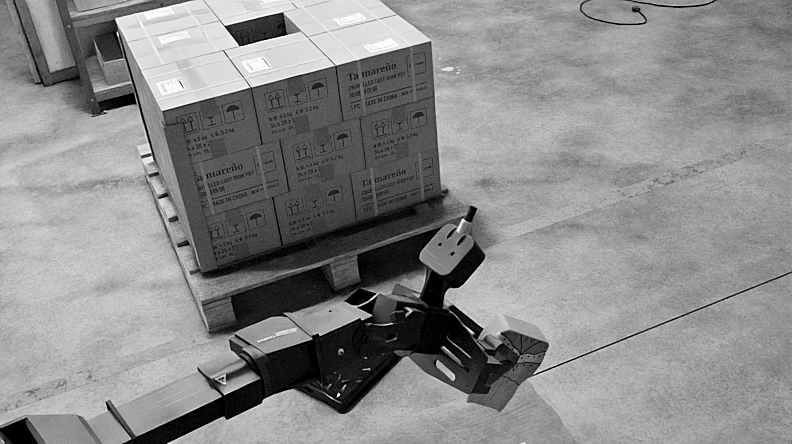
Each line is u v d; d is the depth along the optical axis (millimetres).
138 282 3130
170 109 2573
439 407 1289
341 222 3043
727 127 3677
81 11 4078
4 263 3303
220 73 2750
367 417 2499
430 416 1265
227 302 2831
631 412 2430
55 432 637
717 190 3296
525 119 3888
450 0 5187
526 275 2972
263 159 2789
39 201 3662
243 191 2818
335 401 2512
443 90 4199
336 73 2751
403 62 2821
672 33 4519
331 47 2844
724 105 3837
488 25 4819
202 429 2516
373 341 762
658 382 2514
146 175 3716
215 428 2515
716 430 2352
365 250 2957
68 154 3988
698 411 2412
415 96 2905
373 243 2964
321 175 2909
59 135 4156
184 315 2953
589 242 3096
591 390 2511
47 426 642
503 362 883
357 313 769
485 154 3665
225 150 2716
